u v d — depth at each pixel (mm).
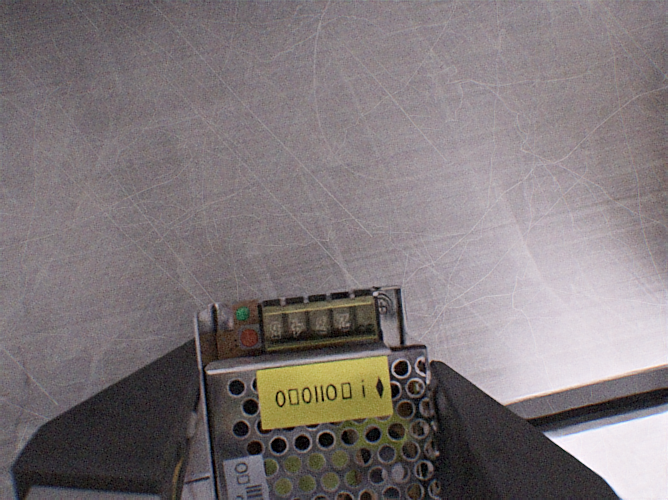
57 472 101
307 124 294
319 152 294
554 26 300
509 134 298
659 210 301
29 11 290
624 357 299
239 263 292
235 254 292
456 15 298
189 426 129
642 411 301
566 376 298
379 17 296
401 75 296
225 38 293
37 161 289
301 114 294
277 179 294
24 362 288
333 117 295
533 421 309
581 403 310
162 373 137
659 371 312
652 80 301
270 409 143
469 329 296
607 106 300
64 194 290
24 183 289
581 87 300
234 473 143
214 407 143
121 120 291
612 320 299
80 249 290
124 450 107
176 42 292
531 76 299
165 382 134
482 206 297
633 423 299
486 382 296
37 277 289
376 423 145
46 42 290
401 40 297
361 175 295
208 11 293
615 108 300
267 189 293
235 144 293
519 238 298
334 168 295
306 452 144
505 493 110
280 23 294
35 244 289
